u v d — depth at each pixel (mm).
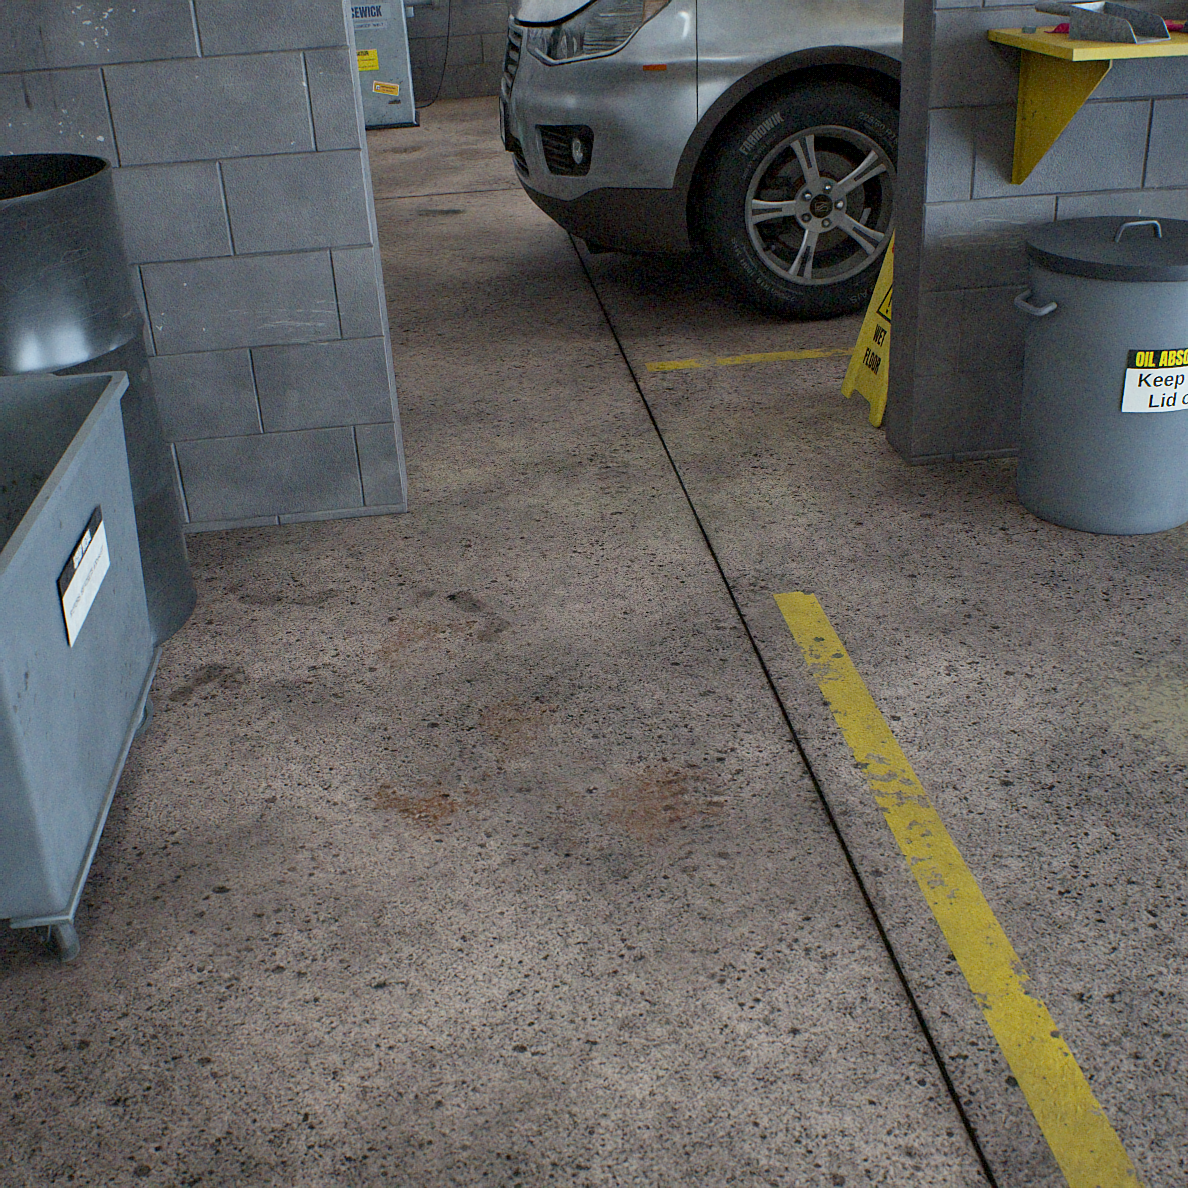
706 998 1742
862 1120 1555
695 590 2749
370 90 8491
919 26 2885
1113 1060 1612
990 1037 1656
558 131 4299
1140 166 2990
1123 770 2131
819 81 4105
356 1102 1617
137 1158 1555
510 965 1815
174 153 2749
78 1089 1652
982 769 2154
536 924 1885
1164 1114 1536
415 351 4296
